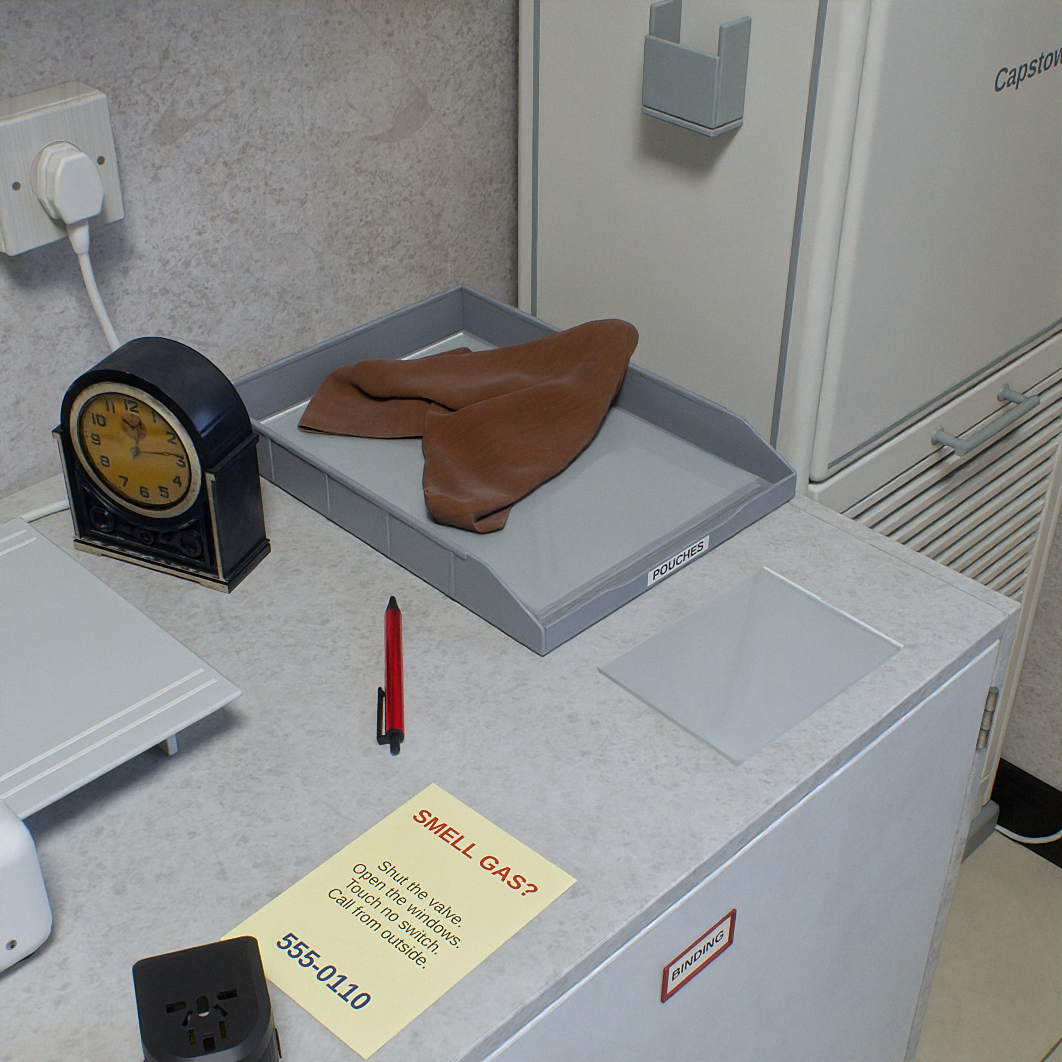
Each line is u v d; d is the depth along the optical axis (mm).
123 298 1117
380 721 906
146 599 1004
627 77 1158
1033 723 1827
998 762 1844
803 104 1055
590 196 1236
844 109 1040
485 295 1256
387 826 843
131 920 790
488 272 1380
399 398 1162
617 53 1155
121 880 811
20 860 724
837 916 1008
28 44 986
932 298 1227
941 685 973
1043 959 1762
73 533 1062
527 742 899
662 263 1210
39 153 983
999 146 1201
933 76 1090
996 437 1439
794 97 1058
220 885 809
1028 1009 1707
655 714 920
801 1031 1051
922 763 1002
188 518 993
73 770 812
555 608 991
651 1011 860
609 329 1175
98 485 1009
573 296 1298
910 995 1195
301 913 794
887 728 940
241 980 679
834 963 1041
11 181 977
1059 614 1737
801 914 961
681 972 866
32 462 1121
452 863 822
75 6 998
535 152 1259
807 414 1174
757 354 1178
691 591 1017
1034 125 1228
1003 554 1575
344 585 1018
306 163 1184
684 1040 911
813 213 1087
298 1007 748
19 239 998
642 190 1193
